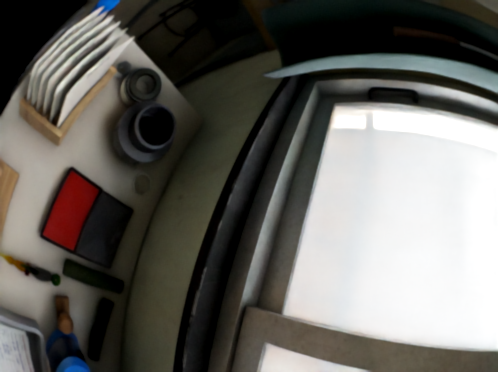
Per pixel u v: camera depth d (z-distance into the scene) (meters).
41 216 0.105
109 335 0.230
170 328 0.229
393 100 0.323
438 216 0.247
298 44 0.239
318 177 0.323
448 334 0.201
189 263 0.248
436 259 0.233
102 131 0.169
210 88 0.461
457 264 0.221
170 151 0.311
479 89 0.225
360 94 0.354
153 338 0.234
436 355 0.168
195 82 0.573
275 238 0.305
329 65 0.227
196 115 0.338
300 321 0.225
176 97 0.274
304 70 0.246
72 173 0.139
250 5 0.256
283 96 0.296
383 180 0.288
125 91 0.161
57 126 0.074
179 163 0.341
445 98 0.276
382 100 0.331
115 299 0.248
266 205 0.273
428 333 0.210
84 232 0.184
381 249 0.260
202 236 0.254
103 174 0.198
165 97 0.252
